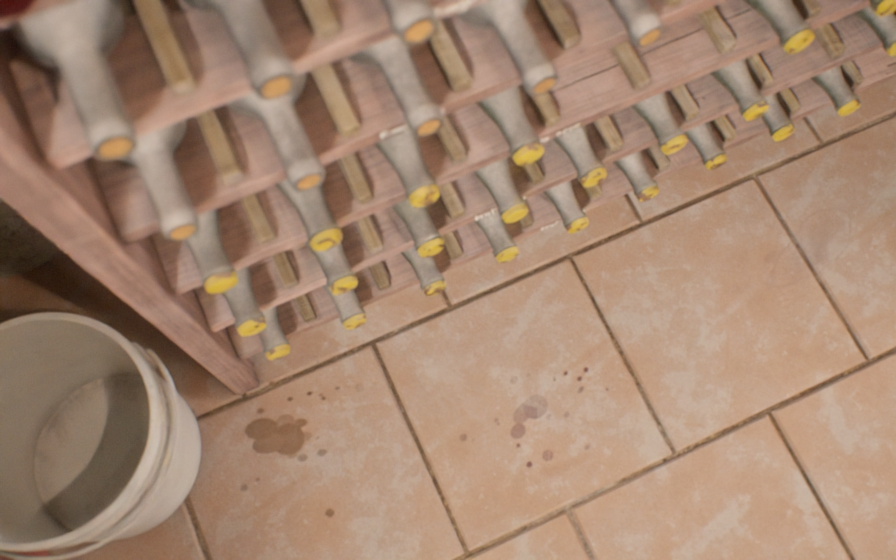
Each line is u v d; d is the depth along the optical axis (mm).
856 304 1346
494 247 1177
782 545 1239
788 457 1276
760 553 1236
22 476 1214
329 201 922
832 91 1252
